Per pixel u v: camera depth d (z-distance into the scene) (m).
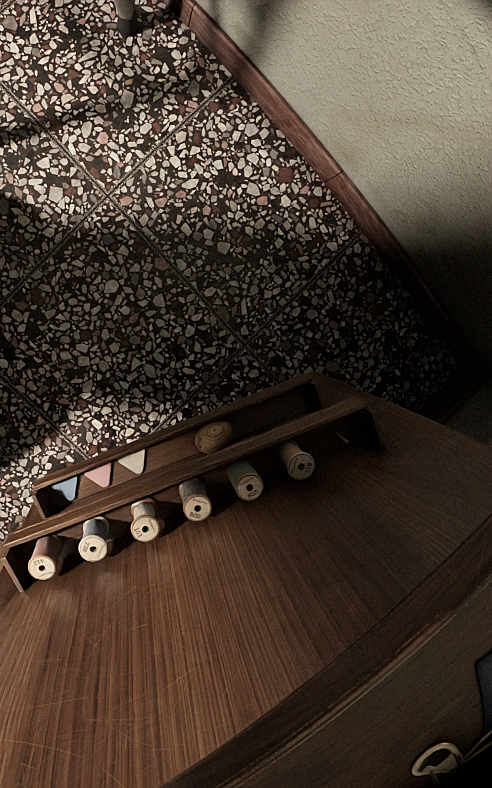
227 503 0.484
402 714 0.133
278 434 0.479
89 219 0.812
